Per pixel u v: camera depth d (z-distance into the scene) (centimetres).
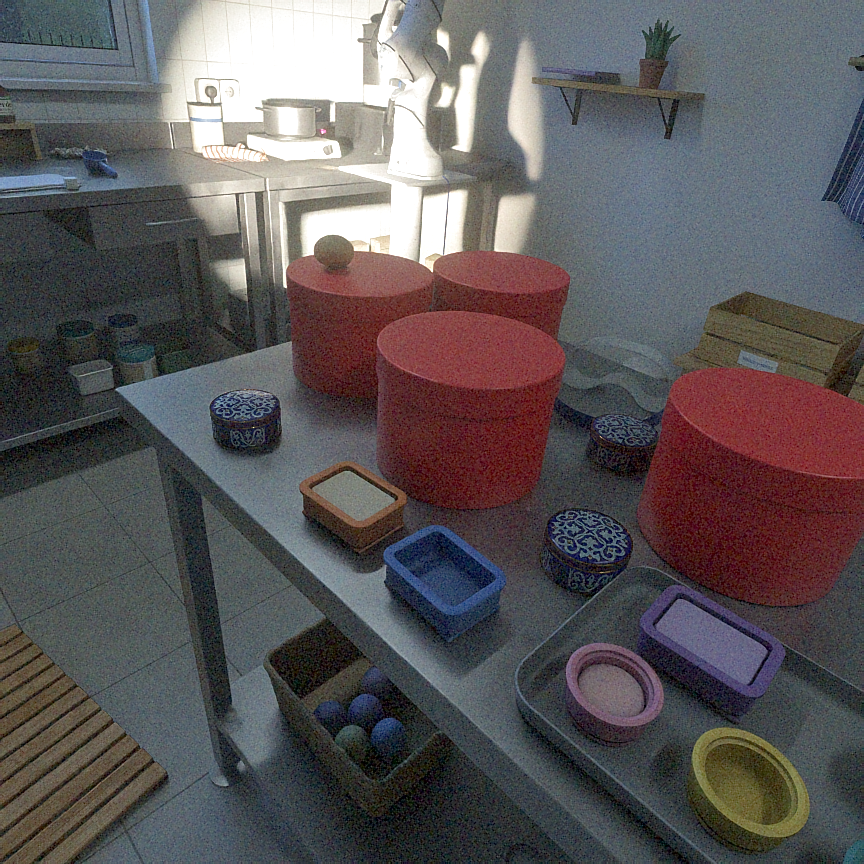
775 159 209.9
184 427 74.5
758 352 199.2
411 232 219.9
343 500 59.7
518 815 102.5
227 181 194.4
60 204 165.2
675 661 46.7
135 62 229.6
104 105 221.1
